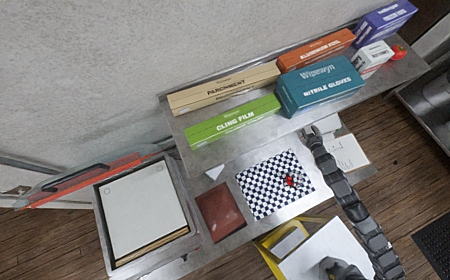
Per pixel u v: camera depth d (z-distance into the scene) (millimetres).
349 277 874
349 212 575
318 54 754
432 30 1696
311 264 1059
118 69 547
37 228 1916
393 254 573
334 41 774
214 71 737
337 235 1111
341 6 726
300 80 666
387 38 856
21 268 1799
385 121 2370
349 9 762
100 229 870
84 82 536
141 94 675
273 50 782
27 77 459
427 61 2220
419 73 793
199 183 1202
